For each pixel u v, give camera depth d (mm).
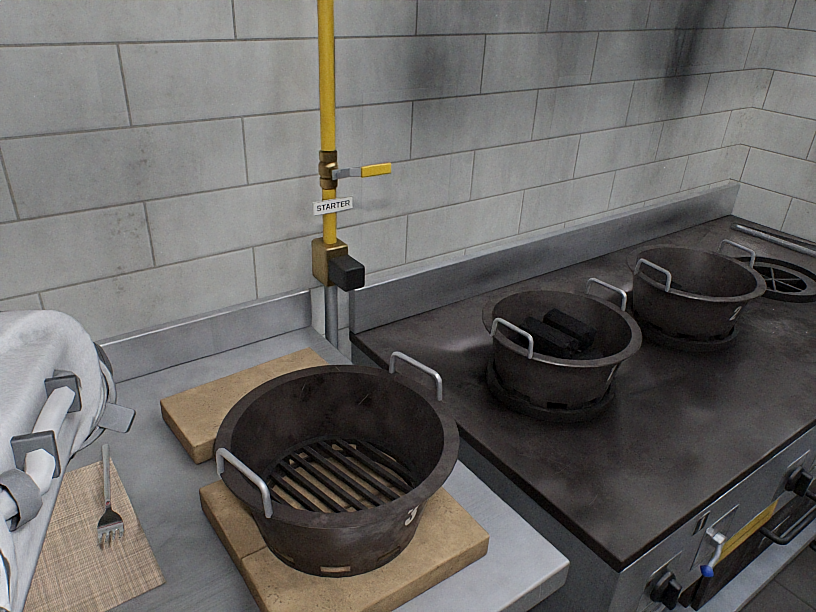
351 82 967
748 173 1760
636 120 1431
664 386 1020
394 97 1024
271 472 682
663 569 816
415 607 616
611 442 892
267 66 879
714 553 878
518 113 1203
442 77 1060
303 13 878
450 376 1016
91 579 624
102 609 597
